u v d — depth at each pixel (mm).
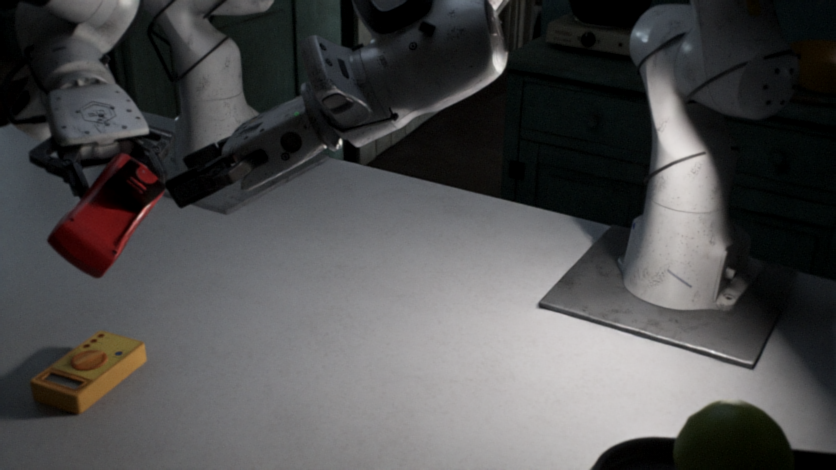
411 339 1244
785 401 1135
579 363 1200
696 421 584
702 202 1246
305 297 1337
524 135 2471
